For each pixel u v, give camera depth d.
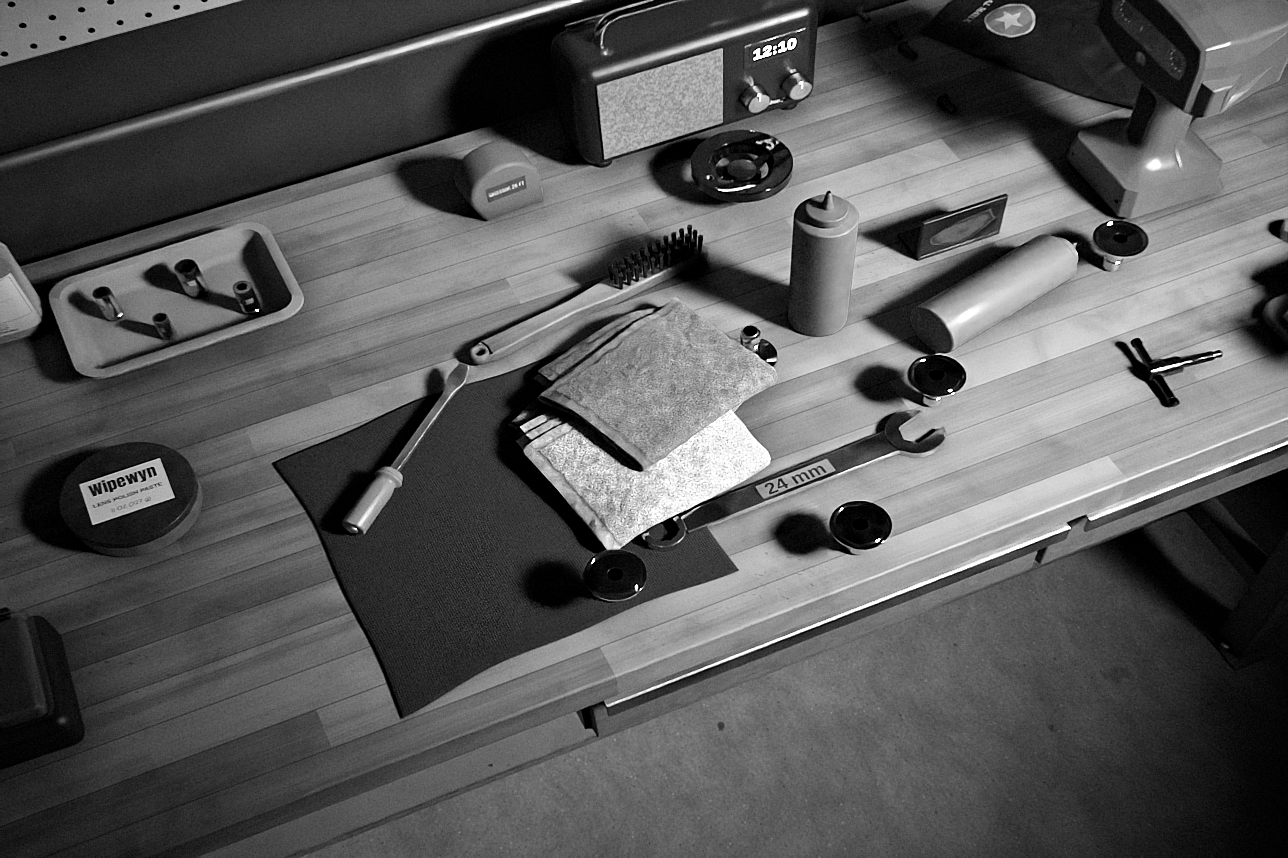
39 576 1.318
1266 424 1.371
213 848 1.203
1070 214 1.533
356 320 1.480
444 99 1.632
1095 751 2.117
